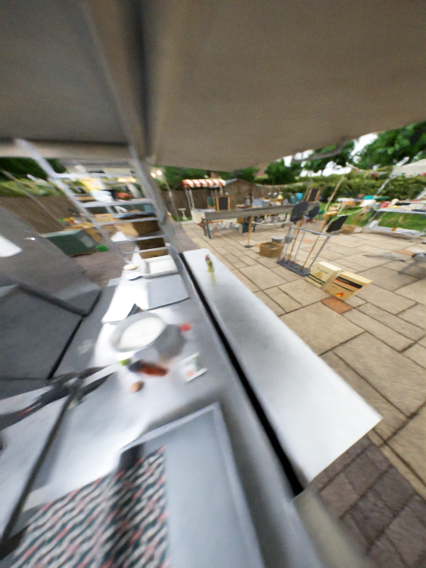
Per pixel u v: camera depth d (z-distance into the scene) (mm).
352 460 800
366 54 178
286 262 2819
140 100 338
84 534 301
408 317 1620
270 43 169
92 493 343
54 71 517
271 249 2948
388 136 9412
